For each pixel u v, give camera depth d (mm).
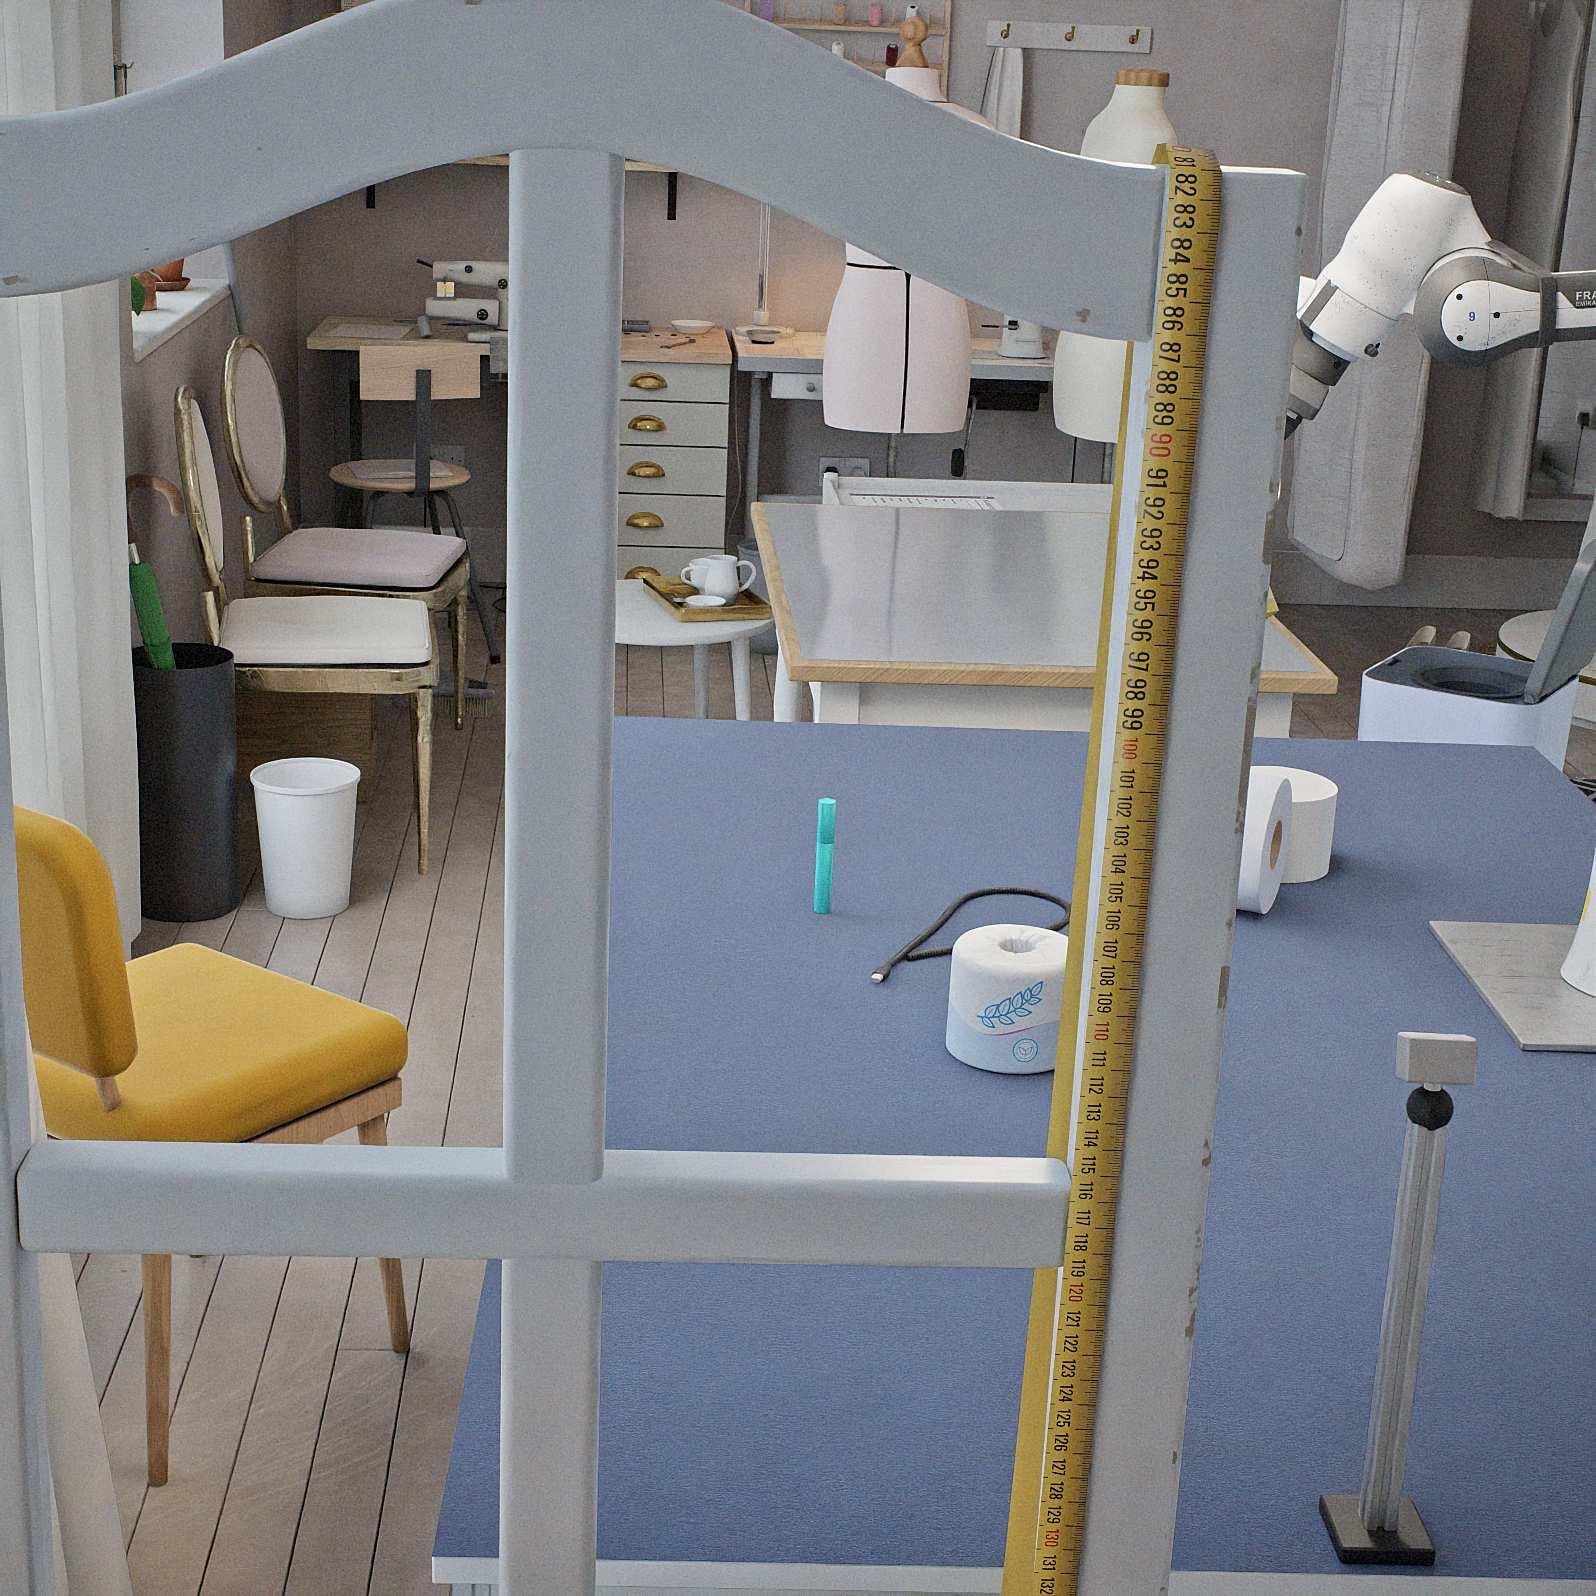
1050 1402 876
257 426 5444
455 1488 1612
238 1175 841
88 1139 2823
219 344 5769
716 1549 1560
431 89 736
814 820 2958
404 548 5565
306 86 734
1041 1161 874
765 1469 1647
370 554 5516
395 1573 2756
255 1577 2739
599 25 732
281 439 5635
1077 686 3622
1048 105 7067
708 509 6833
